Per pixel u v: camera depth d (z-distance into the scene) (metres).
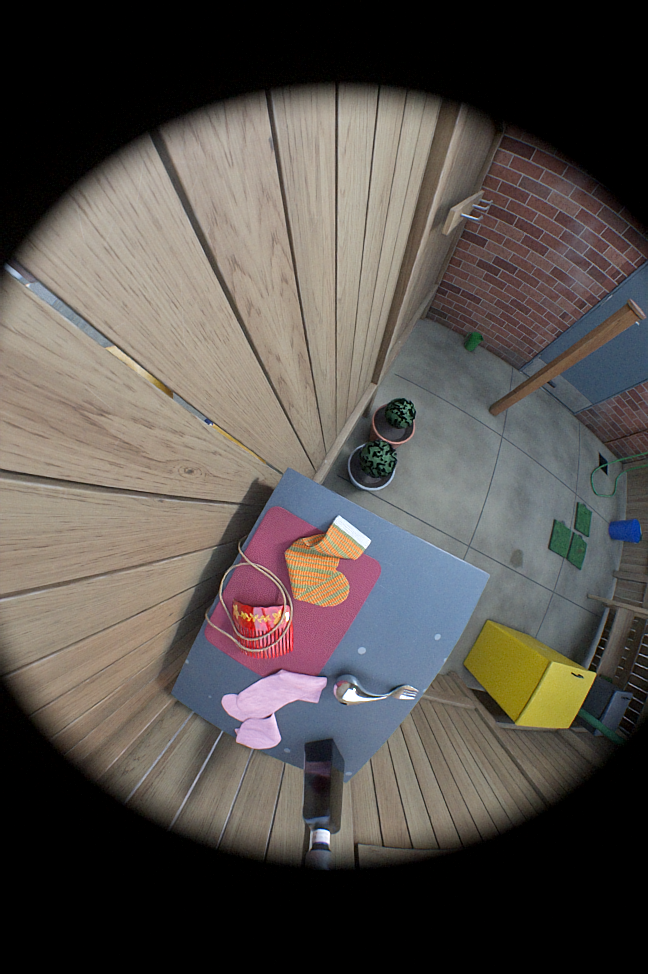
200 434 0.185
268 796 0.195
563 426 1.473
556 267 0.689
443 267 1.119
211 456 0.219
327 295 0.242
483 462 1.366
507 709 0.576
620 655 0.679
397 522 1.268
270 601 0.270
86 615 0.104
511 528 1.257
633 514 1.145
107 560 0.122
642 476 1.140
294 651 0.252
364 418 1.421
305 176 0.086
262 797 0.189
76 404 0.068
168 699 0.284
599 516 1.270
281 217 0.105
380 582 0.282
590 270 0.557
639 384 0.792
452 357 1.584
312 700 0.232
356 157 0.095
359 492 1.307
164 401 0.128
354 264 0.243
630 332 0.624
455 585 0.279
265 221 0.098
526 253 0.739
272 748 0.204
